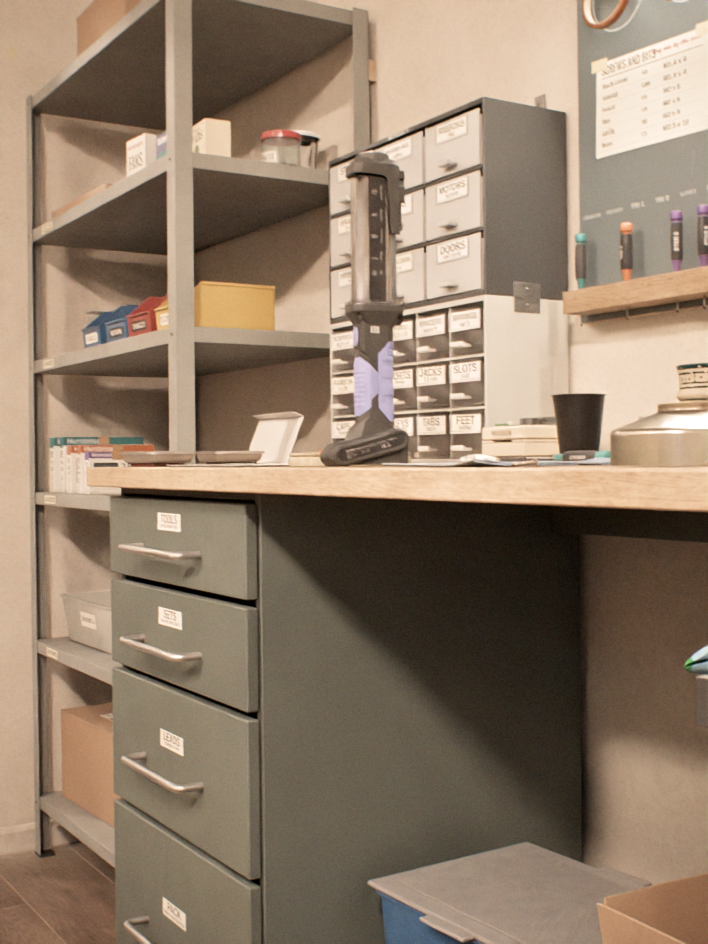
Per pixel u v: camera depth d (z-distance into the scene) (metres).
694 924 1.279
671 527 1.548
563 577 1.757
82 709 2.756
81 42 2.659
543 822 1.739
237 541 1.506
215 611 1.564
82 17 2.649
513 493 0.999
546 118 1.790
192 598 1.626
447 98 2.072
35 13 2.818
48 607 2.841
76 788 2.683
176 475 1.591
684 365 1.335
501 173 1.745
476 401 1.835
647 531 1.584
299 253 2.522
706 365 1.316
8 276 2.788
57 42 2.847
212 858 1.609
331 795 1.551
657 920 1.257
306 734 1.531
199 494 1.649
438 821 1.640
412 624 1.617
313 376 2.479
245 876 1.501
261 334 2.134
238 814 1.515
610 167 1.713
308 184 2.198
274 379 2.624
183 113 2.050
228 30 2.252
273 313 2.190
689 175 1.588
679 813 1.641
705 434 0.966
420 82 2.140
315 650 1.538
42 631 2.785
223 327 2.140
